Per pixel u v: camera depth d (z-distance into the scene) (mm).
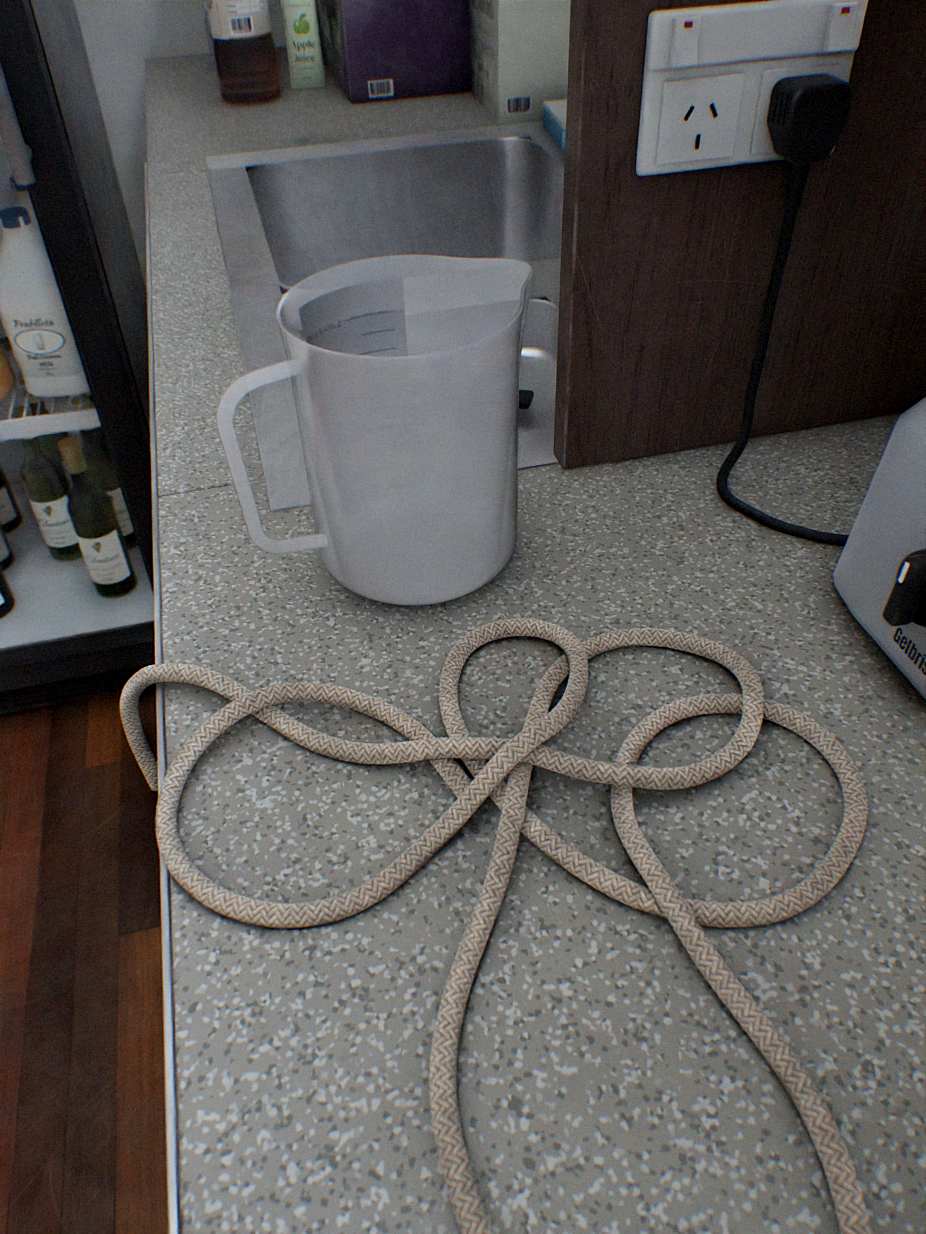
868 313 613
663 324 582
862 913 386
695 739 458
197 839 424
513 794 413
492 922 380
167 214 1035
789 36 485
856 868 402
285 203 1186
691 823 422
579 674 461
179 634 526
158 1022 1294
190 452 668
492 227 1267
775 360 619
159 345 796
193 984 373
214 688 479
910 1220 305
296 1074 346
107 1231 1109
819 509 593
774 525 575
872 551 477
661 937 381
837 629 512
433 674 496
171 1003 367
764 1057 345
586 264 545
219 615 537
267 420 693
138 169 1769
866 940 377
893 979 365
